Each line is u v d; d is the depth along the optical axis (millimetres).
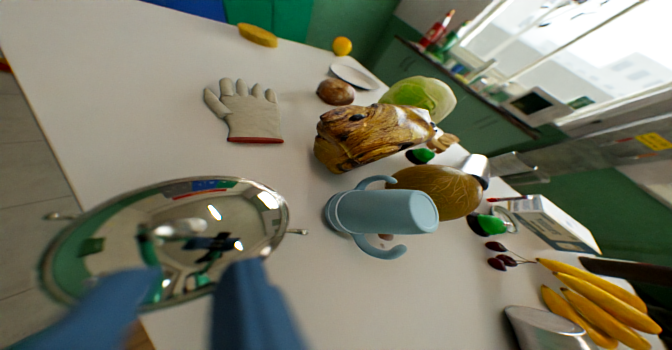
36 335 215
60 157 139
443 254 248
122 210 73
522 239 369
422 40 1663
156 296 65
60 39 202
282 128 267
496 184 499
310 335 136
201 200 84
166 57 256
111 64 210
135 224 69
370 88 533
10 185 522
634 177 1374
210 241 75
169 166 168
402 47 1591
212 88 257
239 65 322
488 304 227
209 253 73
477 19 1515
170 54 263
